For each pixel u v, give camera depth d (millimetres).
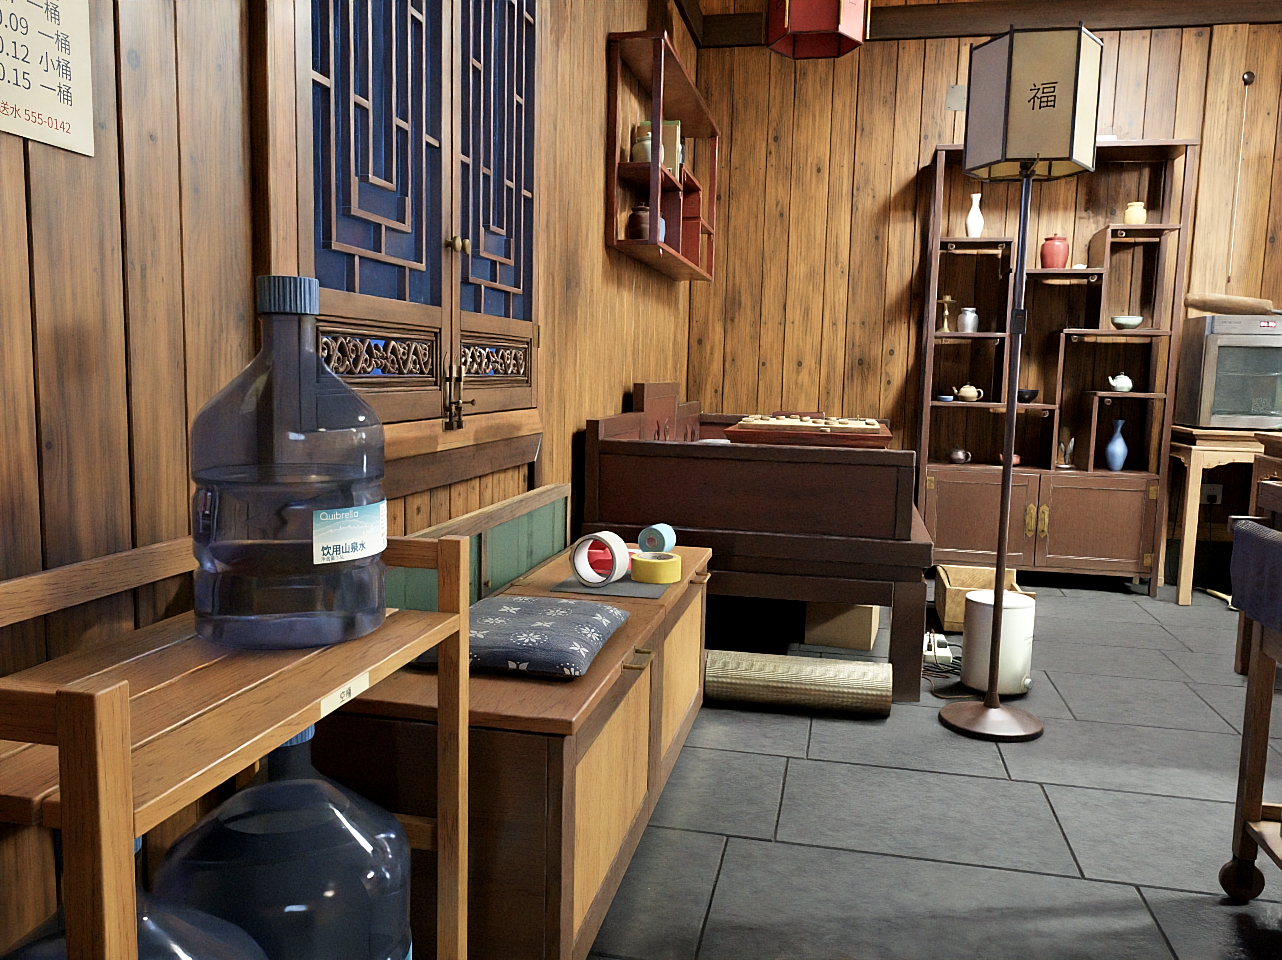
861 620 3285
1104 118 4362
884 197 4588
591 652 1490
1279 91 4215
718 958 1548
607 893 1571
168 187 1158
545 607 1678
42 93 972
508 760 1295
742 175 4710
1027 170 2444
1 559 955
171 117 1158
